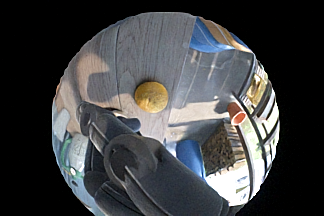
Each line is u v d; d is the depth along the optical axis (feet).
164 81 0.643
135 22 0.274
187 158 5.529
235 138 4.155
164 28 0.341
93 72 0.516
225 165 3.993
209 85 3.345
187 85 3.410
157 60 0.521
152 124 1.000
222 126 4.897
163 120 0.955
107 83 0.617
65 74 0.374
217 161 4.766
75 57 0.303
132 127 0.304
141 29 0.335
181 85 3.419
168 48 0.457
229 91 3.449
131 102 0.778
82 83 0.560
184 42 0.419
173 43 0.429
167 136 6.017
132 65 0.536
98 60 0.451
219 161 4.787
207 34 0.947
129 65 0.533
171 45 0.440
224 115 4.602
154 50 0.466
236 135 4.328
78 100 0.687
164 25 0.321
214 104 4.069
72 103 0.697
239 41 0.453
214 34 0.844
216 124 5.178
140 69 0.564
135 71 0.572
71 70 0.398
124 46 0.418
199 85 3.383
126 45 0.415
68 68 0.345
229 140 4.100
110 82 0.614
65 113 0.791
